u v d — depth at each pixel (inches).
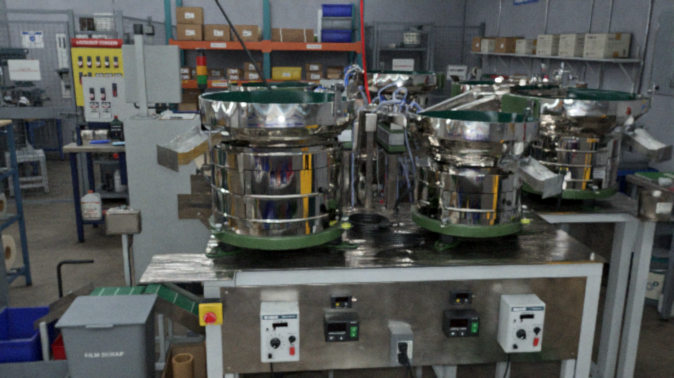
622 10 200.26
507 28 299.14
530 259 78.42
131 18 261.36
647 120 187.41
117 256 202.24
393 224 87.70
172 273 72.22
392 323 77.83
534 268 77.91
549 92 117.61
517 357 80.97
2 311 133.67
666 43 160.00
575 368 82.59
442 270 76.67
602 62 212.43
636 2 192.53
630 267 177.67
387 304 77.09
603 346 116.69
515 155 83.61
